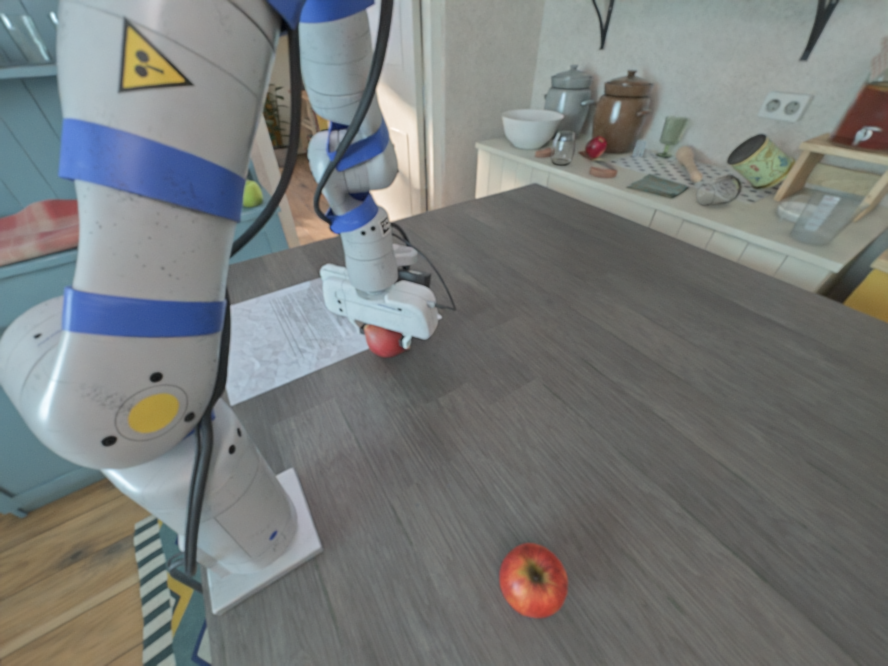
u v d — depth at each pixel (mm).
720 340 687
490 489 474
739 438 526
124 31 155
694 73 1349
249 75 192
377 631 364
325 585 395
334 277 577
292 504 426
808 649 348
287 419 563
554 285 837
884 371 621
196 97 175
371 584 395
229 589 380
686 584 391
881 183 931
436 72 1648
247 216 1107
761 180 1130
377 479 487
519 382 614
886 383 600
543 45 1810
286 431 546
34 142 1052
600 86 1654
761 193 1162
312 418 564
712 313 750
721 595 383
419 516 450
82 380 181
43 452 1169
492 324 732
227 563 365
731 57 1246
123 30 155
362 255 484
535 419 557
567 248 971
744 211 1061
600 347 677
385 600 384
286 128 4561
